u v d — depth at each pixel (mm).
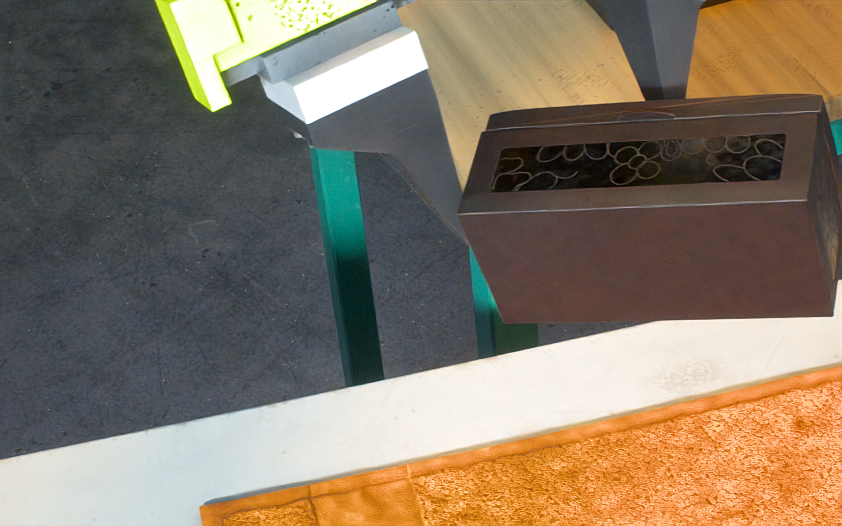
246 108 2372
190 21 468
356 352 1275
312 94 475
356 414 722
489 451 695
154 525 685
